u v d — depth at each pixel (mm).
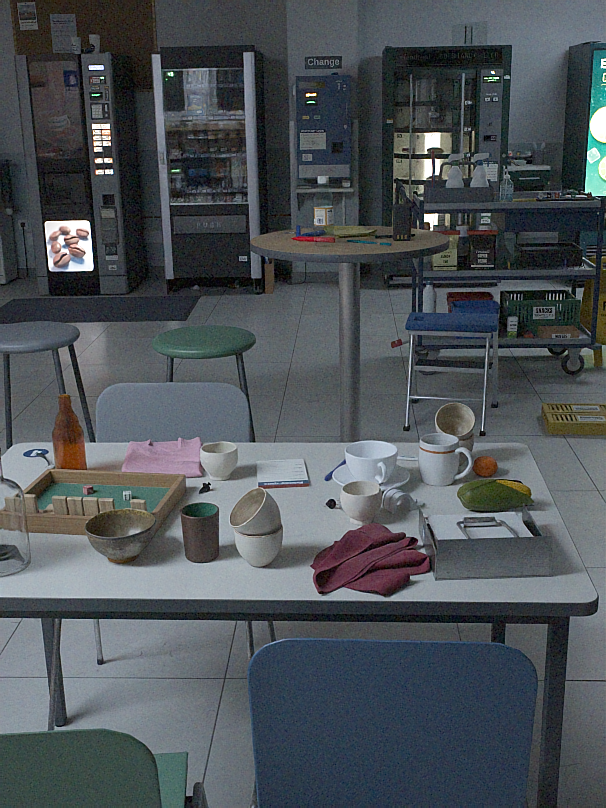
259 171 7626
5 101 8308
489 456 2185
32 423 4831
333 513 1906
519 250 5565
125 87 7858
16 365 5889
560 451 4315
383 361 5810
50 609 1613
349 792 1462
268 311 7209
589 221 5178
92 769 1173
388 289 7926
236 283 8092
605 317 5595
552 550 1626
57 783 1178
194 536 1695
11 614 1672
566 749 2371
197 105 7558
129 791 1195
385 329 6591
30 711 2561
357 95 7814
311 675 1353
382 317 6942
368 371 5609
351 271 3280
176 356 3135
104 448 2285
